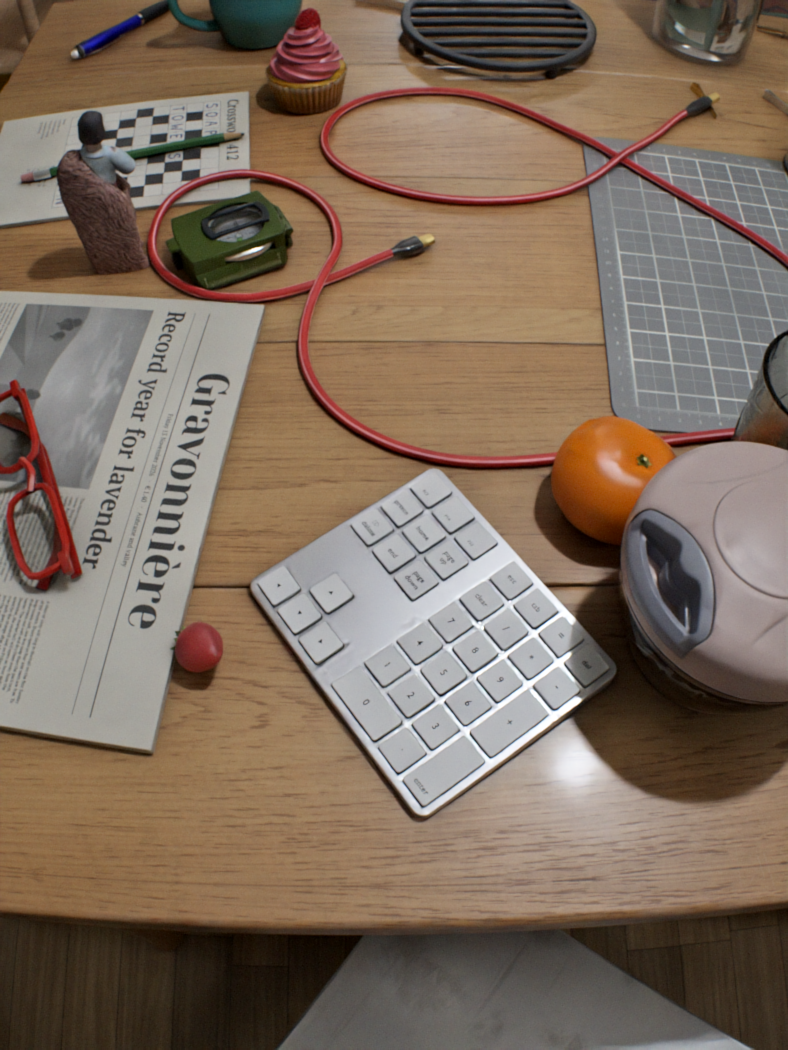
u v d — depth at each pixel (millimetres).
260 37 727
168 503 476
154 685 420
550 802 399
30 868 376
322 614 441
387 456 502
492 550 457
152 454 493
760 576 351
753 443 401
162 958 1022
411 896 375
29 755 405
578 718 421
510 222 614
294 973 1018
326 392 526
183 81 715
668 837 389
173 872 378
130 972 1010
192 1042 967
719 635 346
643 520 379
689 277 585
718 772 406
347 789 401
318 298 569
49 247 597
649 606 365
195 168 639
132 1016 980
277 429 511
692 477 386
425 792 392
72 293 571
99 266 575
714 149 676
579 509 449
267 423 513
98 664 425
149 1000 992
